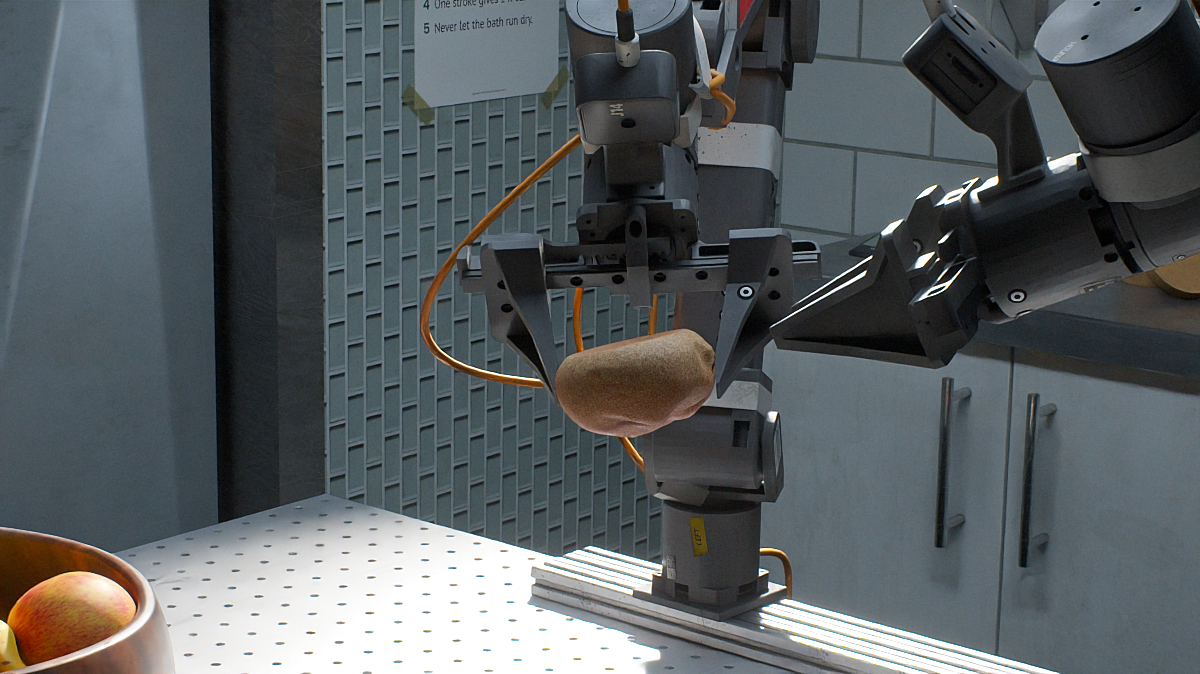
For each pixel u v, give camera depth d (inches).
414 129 96.64
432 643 60.97
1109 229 41.06
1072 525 94.23
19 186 85.53
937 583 98.48
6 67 84.35
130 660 49.55
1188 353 89.20
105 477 90.51
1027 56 107.37
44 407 87.83
